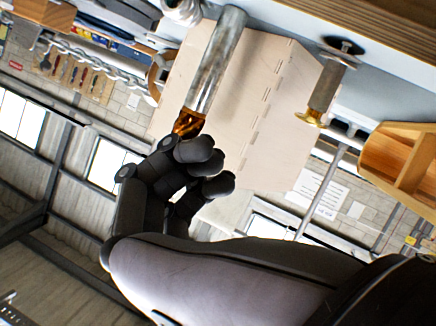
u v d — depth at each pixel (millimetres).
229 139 266
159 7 337
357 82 284
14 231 6063
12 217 6916
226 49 223
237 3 211
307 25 194
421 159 303
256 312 61
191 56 304
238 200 1170
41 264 6127
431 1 200
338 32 181
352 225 5245
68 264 6206
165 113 319
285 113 272
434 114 262
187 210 157
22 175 6951
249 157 262
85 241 6765
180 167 143
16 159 6944
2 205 7163
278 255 66
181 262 81
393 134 433
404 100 266
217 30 222
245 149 255
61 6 665
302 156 333
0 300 2253
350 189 5177
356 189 5169
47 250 6295
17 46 6405
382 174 452
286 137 291
